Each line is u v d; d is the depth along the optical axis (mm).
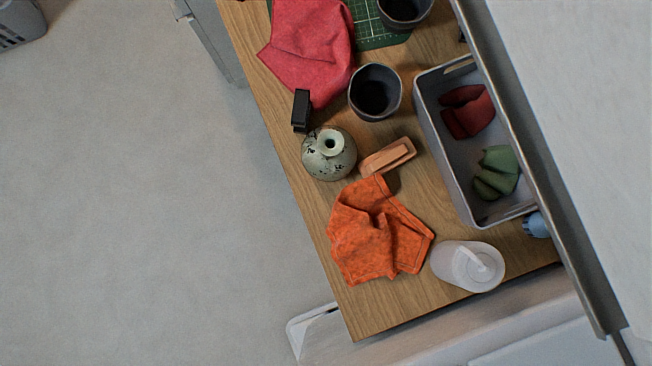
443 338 909
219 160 1901
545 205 544
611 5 367
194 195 1893
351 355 1048
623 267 487
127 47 1926
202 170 1898
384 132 1101
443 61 1110
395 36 1111
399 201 1091
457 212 1083
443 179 1087
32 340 1860
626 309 513
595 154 456
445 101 1089
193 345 1859
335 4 1113
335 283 1081
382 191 1056
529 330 878
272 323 1864
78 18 1932
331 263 1083
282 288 1872
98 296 1870
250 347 1859
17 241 1881
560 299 885
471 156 1095
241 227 1886
